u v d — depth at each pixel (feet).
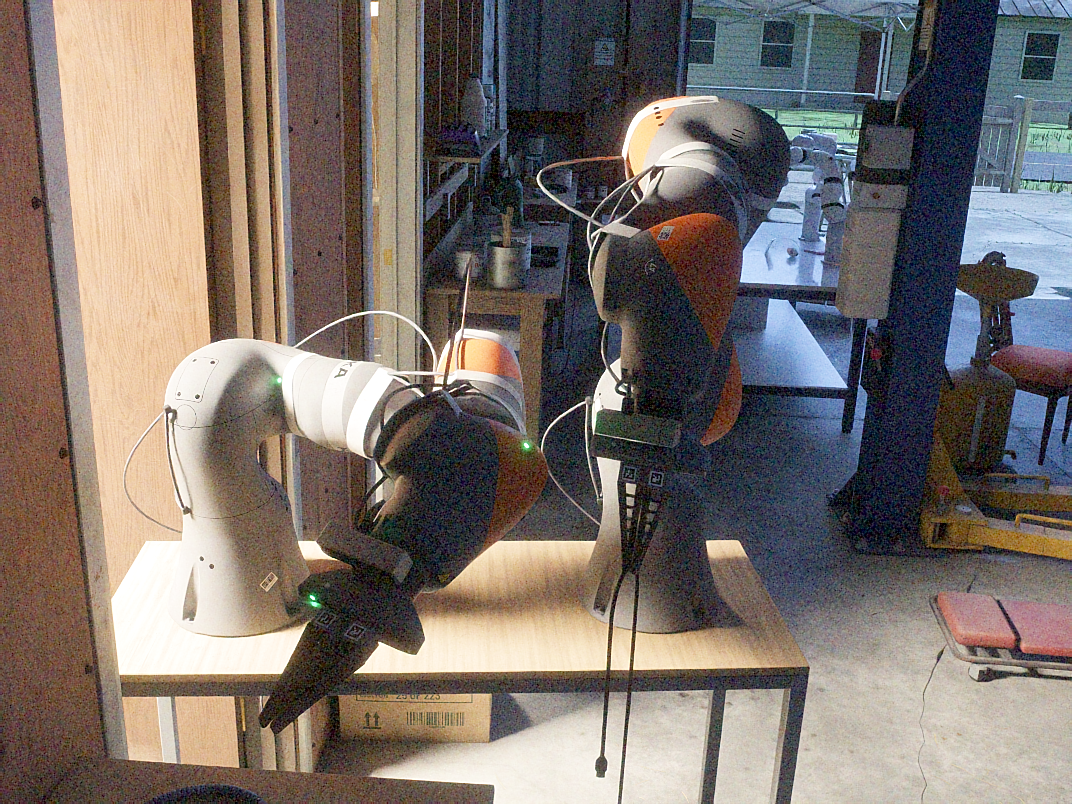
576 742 9.405
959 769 9.201
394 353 13.441
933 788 8.950
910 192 12.336
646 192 4.398
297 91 7.313
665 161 4.365
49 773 4.178
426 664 5.300
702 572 5.769
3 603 3.781
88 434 4.373
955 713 9.997
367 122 9.581
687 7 25.421
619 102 25.905
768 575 12.534
